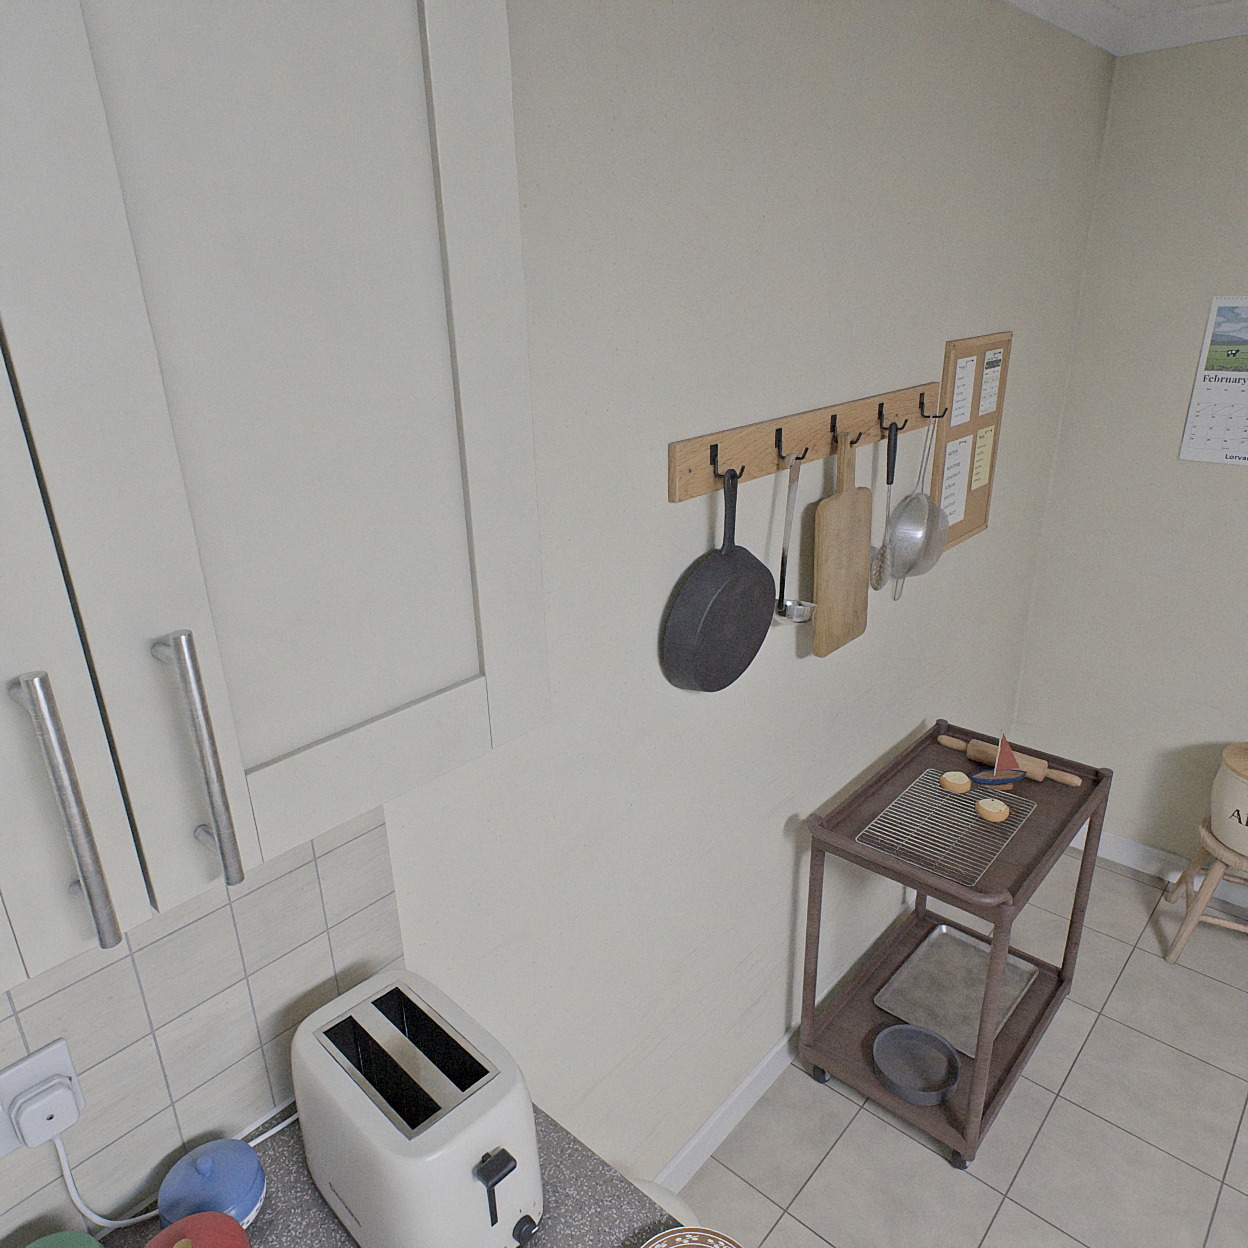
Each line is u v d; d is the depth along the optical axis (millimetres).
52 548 486
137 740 543
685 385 1357
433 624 702
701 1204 1913
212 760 535
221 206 518
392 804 1118
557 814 1364
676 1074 1840
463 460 682
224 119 509
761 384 1505
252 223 533
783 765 1883
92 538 500
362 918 1112
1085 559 2764
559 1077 1528
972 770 2151
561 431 1188
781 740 1851
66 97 447
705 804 1682
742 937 1923
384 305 608
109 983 891
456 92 604
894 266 1748
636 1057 1705
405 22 575
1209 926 2675
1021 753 2127
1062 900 2794
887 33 1545
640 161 1183
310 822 649
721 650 1476
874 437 1807
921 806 1978
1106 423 2618
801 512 1700
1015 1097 2142
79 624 512
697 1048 1883
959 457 2166
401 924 1176
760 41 1306
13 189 439
